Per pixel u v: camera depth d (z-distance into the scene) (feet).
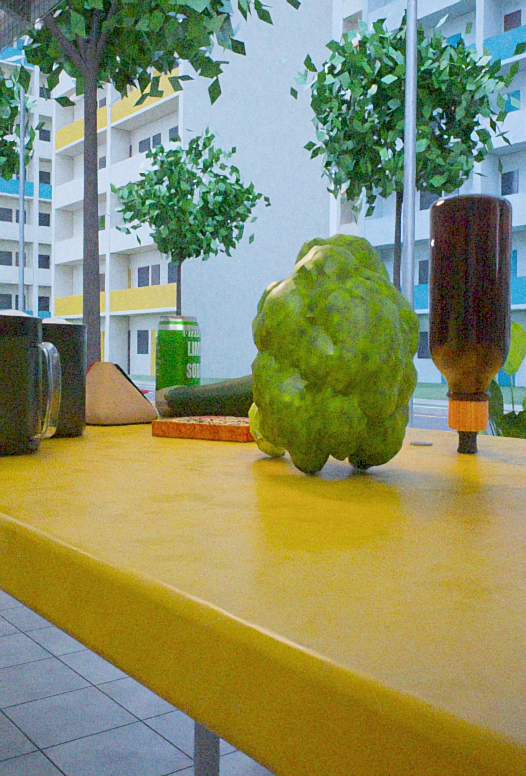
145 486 1.733
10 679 8.436
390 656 0.757
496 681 0.702
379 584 1.001
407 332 1.940
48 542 1.250
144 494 1.631
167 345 3.754
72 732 7.271
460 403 2.446
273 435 1.891
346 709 0.714
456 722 0.631
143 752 6.926
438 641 0.800
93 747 6.999
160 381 3.779
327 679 0.739
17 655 9.115
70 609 1.177
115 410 3.261
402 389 1.937
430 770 0.638
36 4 21.136
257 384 1.909
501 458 2.366
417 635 0.816
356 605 0.913
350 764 0.711
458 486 1.812
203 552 1.151
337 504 1.556
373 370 1.846
